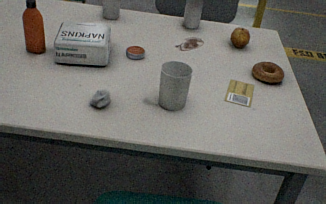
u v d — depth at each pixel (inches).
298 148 36.33
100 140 34.59
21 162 69.25
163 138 35.25
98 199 42.59
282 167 34.77
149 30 54.55
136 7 137.98
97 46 42.73
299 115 41.00
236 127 37.94
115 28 53.78
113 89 40.99
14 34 48.77
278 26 138.72
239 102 41.64
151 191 67.15
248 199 68.23
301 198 69.92
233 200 67.63
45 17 54.11
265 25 138.06
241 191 69.63
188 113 38.95
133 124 36.44
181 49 50.70
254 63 49.85
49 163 69.85
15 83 39.79
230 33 57.01
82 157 72.10
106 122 36.21
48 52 45.96
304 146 36.69
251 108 41.05
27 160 69.83
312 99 99.24
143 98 40.24
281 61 51.25
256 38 56.60
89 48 42.68
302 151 36.03
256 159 34.50
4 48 45.53
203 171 72.75
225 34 56.49
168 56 48.68
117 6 55.11
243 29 52.38
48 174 67.64
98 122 36.08
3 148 71.65
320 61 118.59
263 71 45.62
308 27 141.37
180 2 71.68
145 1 144.05
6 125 34.43
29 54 45.05
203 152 34.48
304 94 100.87
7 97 37.65
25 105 36.93
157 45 50.90
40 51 45.06
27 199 62.66
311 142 37.33
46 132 34.54
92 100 37.67
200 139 35.75
